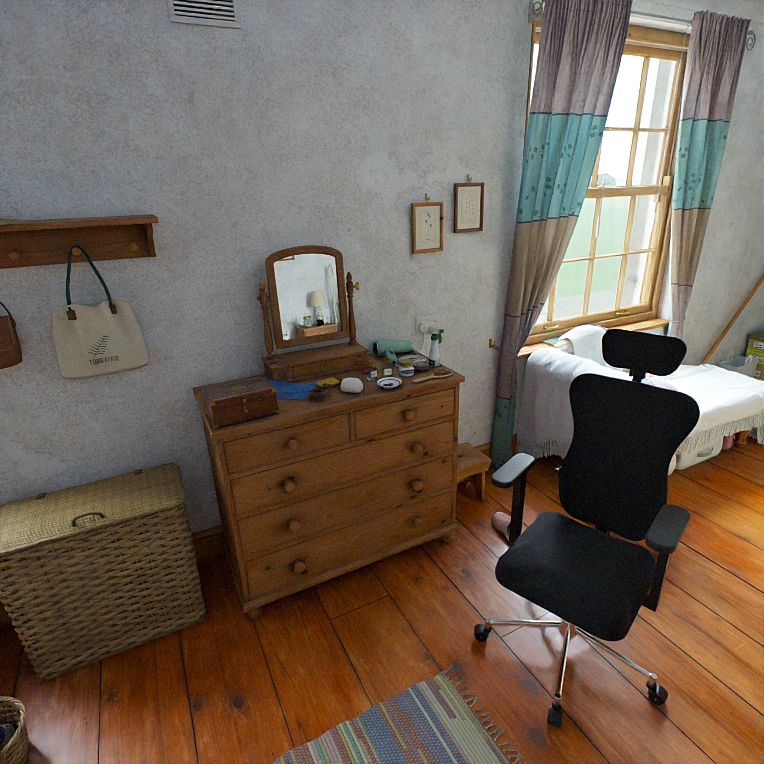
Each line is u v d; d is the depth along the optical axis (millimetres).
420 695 1723
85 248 1755
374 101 2072
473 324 2701
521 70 2339
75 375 1819
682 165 2884
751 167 3374
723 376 3212
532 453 3240
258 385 1802
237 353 2150
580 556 1677
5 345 1671
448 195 2375
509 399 2856
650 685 1676
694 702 1675
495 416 2958
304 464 1906
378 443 2039
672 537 1377
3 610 2025
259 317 2144
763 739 1559
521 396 3060
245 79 1831
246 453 1778
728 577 2191
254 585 1982
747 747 1539
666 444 1705
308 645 1930
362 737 1597
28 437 1883
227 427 1723
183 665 1866
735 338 3991
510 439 2977
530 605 2080
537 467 3079
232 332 2111
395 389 1997
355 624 2016
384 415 2006
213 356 2107
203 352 2082
